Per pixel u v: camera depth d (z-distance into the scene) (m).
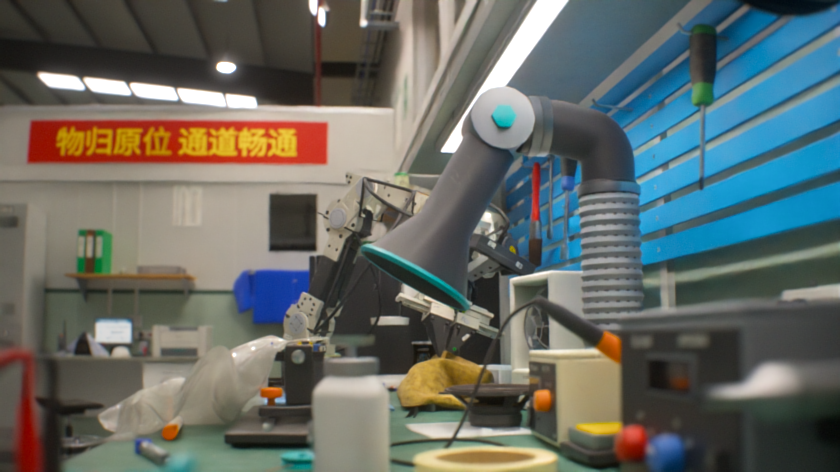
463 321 1.353
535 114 0.990
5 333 5.007
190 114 5.812
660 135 1.127
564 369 0.769
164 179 5.710
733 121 0.902
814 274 0.827
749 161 0.968
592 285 0.992
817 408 0.327
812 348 0.365
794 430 0.359
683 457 0.417
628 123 1.233
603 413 0.767
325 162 5.911
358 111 5.990
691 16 1.122
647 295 1.291
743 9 0.972
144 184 5.700
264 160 5.847
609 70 1.241
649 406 0.469
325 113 5.960
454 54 3.227
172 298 5.630
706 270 1.085
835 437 0.345
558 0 0.902
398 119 5.607
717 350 0.386
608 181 0.993
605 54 1.169
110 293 5.556
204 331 5.206
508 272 1.380
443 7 3.903
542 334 1.215
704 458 0.396
